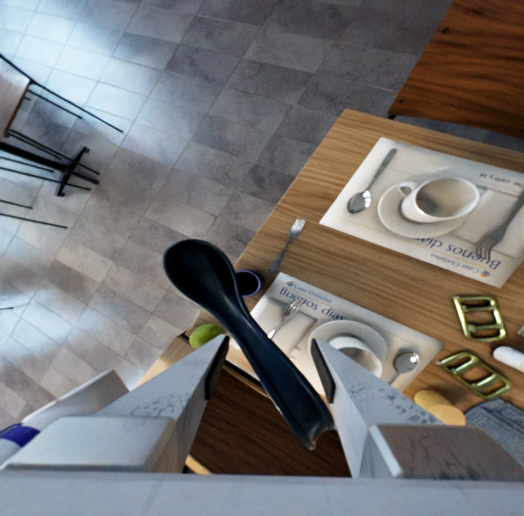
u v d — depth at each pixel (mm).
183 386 58
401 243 342
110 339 1380
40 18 1554
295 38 1138
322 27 1108
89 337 1418
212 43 1246
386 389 60
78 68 1469
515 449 297
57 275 1487
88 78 1449
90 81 1444
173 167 1295
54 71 1518
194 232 1256
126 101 1376
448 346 327
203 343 351
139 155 1349
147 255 1326
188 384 59
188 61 1280
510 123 387
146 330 1321
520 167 310
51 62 1525
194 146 1263
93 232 1422
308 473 372
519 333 305
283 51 1152
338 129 366
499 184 315
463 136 963
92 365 1410
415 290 338
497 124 398
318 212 372
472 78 345
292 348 375
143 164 1341
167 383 59
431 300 332
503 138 930
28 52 1577
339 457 413
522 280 308
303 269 377
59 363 1473
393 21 1033
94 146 1429
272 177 1156
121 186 1376
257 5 1188
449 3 982
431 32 997
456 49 316
